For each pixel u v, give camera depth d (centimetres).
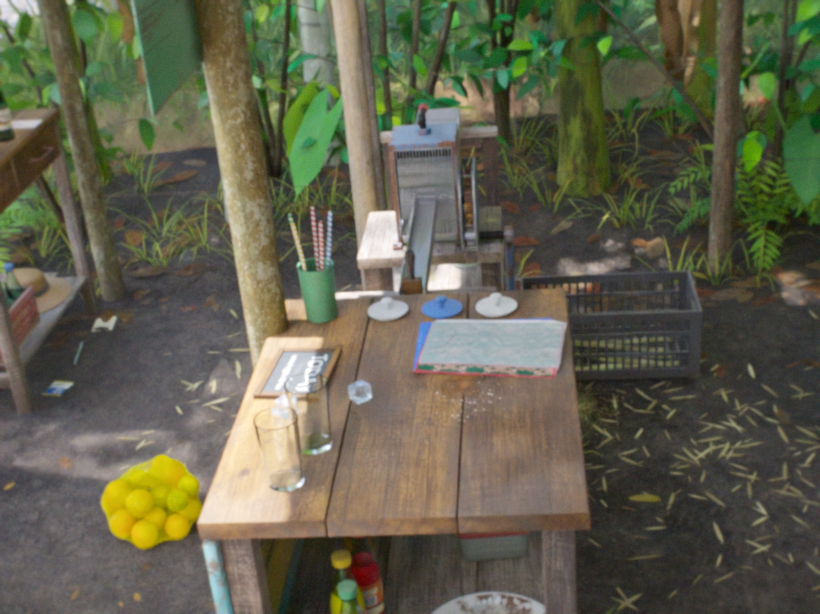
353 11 348.8
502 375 203.2
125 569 308.5
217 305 448.5
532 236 474.7
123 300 460.0
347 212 502.9
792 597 278.4
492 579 222.7
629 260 453.2
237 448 189.3
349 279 459.4
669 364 376.9
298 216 505.6
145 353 418.2
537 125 560.1
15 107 500.1
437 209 293.0
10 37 487.1
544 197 500.5
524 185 505.3
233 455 187.6
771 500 312.9
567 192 501.1
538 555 228.0
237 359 408.7
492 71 523.5
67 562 313.0
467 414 193.1
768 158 512.2
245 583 178.6
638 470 330.4
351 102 360.6
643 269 447.0
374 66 443.5
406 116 475.9
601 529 307.9
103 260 452.8
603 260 454.9
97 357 418.3
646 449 339.4
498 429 188.3
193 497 321.0
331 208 508.7
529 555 228.2
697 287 430.4
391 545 234.5
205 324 435.2
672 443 341.0
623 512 313.7
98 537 322.1
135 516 316.0
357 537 203.1
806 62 451.7
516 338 212.4
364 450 185.9
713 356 384.3
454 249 296.7
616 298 394.5
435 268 354.6
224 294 457.5
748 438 340.1
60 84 424.4
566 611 177.4
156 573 306.1
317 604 220.2
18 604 298.8
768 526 303.2
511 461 179.9
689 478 324.7
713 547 297.5
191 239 495.4
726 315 409.0
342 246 481.3
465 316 224.8
